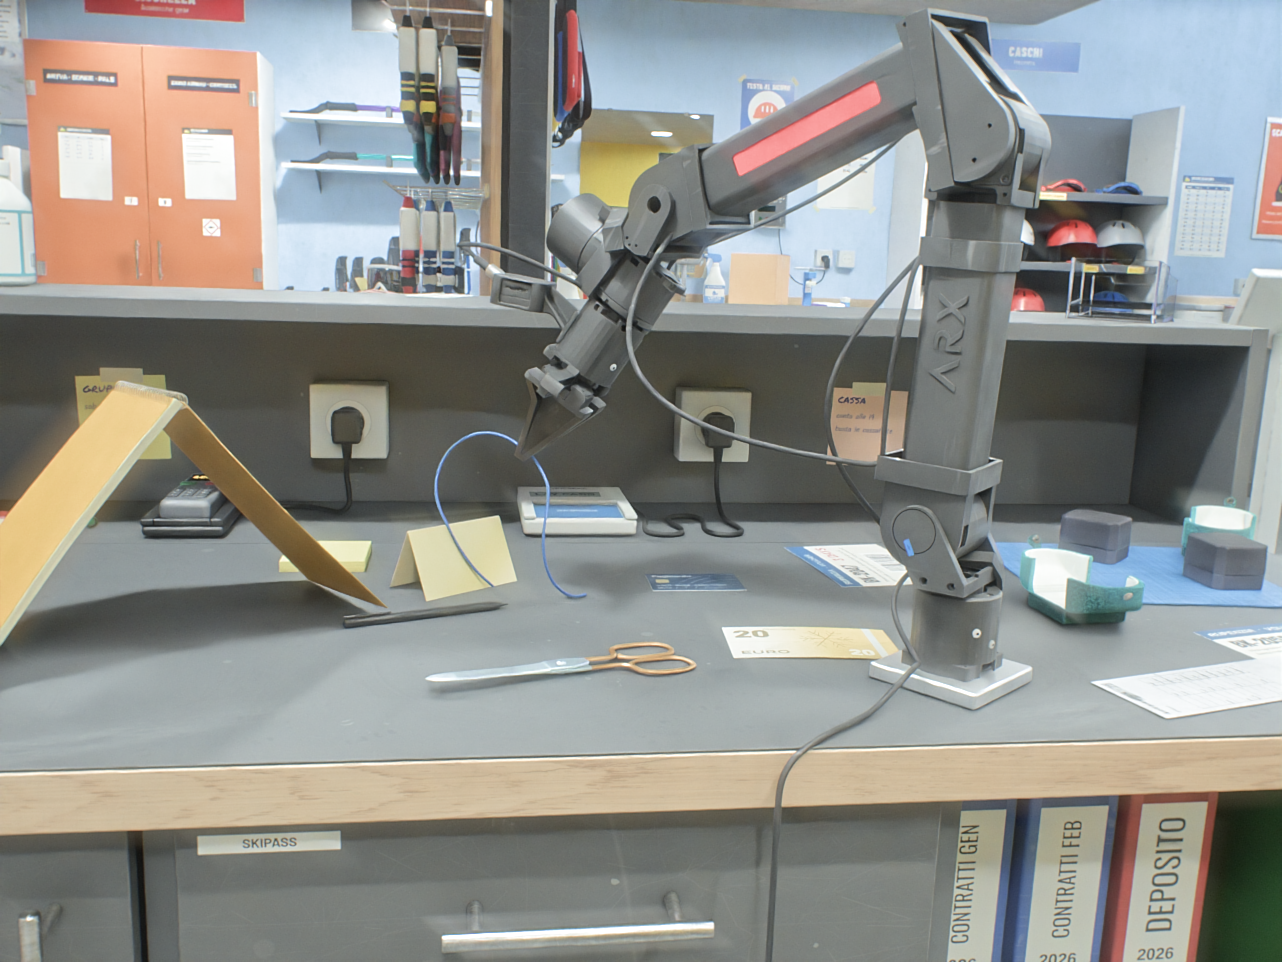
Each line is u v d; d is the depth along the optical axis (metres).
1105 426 1.505
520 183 2.503
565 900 0.769
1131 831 0.968
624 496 1.346
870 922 0.805
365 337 1.350
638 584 1.083
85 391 1.317
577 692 0.815
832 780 0.744
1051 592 1.054
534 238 2.529
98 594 0.995
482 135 3.637
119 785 0.678
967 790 0.760
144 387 0.908
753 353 1.420
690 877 0.778
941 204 0.793
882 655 0.910
